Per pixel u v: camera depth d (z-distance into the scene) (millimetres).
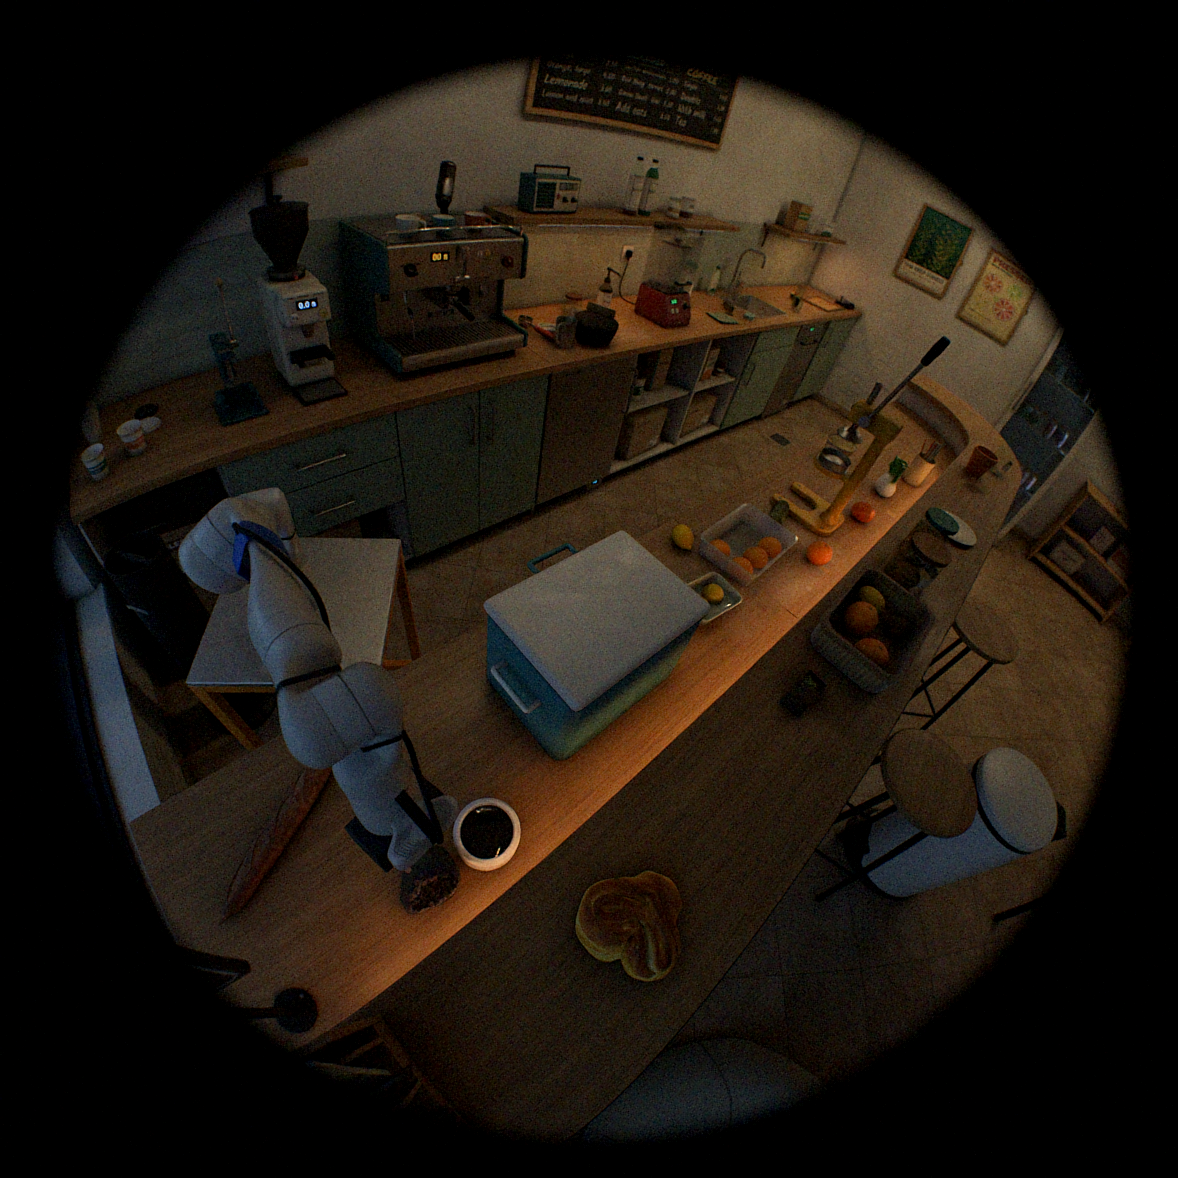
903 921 1630
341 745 387
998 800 1250
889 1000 1435
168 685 1701
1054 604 3191
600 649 796
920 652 1074
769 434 3877
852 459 1952
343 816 780
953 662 1701
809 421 4209
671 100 1983
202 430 1351
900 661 995
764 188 2893
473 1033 517
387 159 1500
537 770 898
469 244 1557
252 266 1451
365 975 640
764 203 3002
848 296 3905
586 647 793
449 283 1611
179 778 1396
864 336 3970
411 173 1596
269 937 640
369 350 1823
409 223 1433
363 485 1760
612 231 2396
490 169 1778
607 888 622
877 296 3732
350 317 1784
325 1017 589
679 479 3204
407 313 1725
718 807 761
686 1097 1086
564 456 2488
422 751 880
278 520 883
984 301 3134
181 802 729
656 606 880
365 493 1790
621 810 732
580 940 589
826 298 3925
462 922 715
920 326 3597
